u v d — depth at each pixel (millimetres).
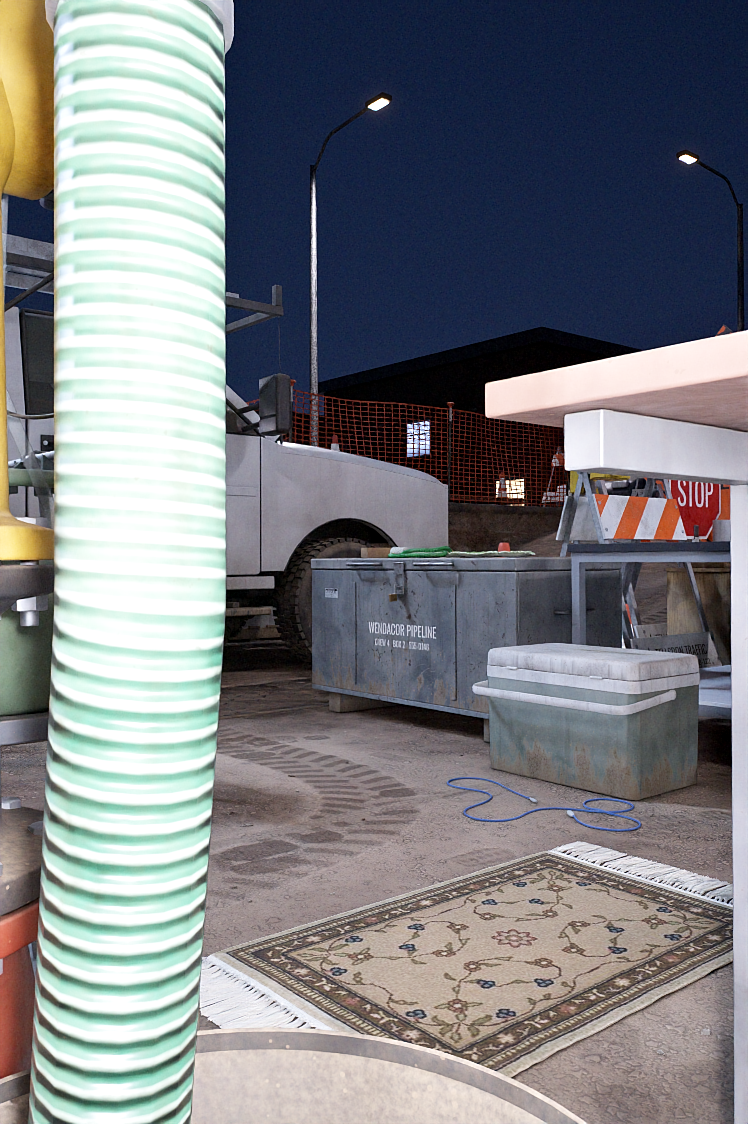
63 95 331
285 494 5427
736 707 593
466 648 3478
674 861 2082
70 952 335
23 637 1014
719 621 4300
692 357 410
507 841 2235
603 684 2659
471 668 3458
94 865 329
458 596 3511
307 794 2687
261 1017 1369
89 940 332
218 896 1873
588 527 4274
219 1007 1402
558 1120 593
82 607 324
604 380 446
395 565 3772
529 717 2874
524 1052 1269
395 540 5953
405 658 3740
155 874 335
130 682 323
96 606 322
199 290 334
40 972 347
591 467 477
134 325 322
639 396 442
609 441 475
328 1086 681
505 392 495
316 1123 680
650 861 2073
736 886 593
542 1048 1279
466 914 1764
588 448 478
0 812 744
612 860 2090
